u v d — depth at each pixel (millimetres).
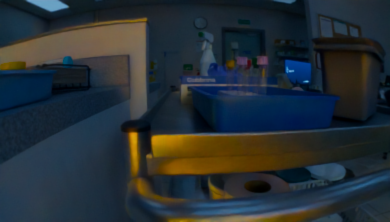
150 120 295
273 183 307
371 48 231
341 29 2321
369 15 2299
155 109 354
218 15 4552
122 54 623
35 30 3719
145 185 143
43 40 592
